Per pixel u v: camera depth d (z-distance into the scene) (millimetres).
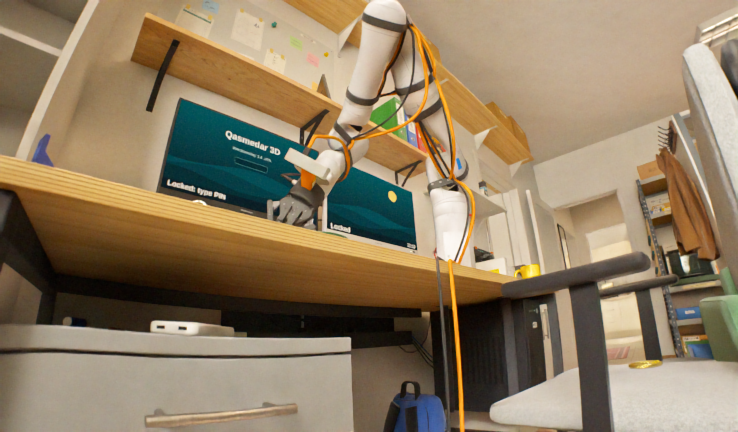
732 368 459
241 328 999
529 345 1102
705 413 315
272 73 1100
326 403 432
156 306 857
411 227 1565
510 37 2270
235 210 959
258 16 1396
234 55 998
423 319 1706
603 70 2497
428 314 1747
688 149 1528
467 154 2679
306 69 1540
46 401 223
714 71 352
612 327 6178
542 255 3196
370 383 1345
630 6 1866
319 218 1385
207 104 1130
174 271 560
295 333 1023
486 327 1231
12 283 552
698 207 1568
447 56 2507
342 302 1079
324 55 1663
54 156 689
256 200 1018
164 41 889
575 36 2179
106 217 300
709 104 353
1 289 493
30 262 326
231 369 356
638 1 1826
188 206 332
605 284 6747
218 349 353
